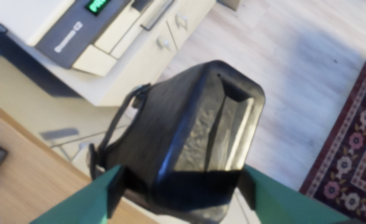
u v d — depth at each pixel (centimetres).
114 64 70.8
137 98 19.7
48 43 42.0
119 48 66.6
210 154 11.9
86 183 38.2
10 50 81.4
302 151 133.8
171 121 11.9
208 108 12.6
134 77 85.0
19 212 34.3
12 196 34.6
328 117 142.0
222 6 145.2
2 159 35.0
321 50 151.8
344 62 153.1
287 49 147.2
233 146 12.7
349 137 140.9
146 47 78.0
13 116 45.9
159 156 10.8
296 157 132.2
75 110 75.9
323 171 132.7
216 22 142.0
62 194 36.6
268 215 9.4
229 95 13.5
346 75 151.2
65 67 43.2
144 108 16.3
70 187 37.2
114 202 9.8
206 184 11.3
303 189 127.9
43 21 39.9
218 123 12.6
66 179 37.4
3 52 74.3
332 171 133.7
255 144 129.5
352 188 133.4
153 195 9.9
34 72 80.0
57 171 37.4
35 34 39.2
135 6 58.0
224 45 139.7
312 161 133.1
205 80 12.9
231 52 139.5
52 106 65.4
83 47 45.0
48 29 42.1
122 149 14.6
